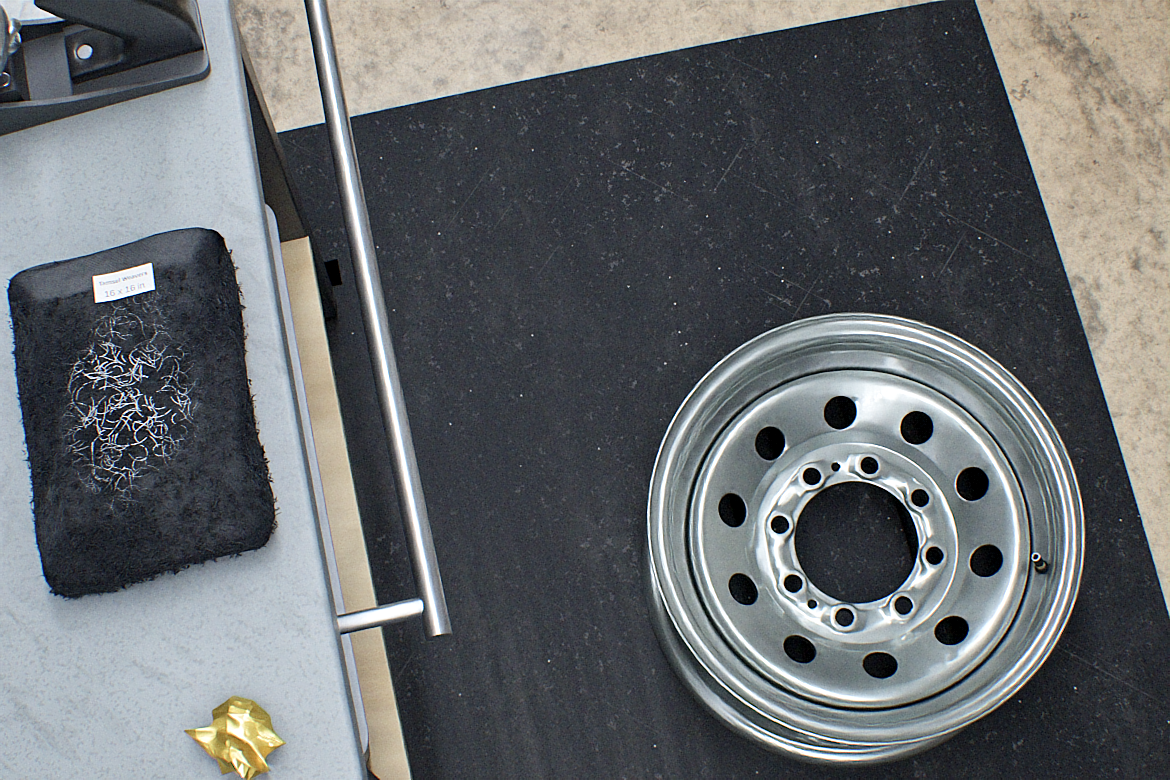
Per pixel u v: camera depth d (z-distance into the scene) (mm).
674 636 1712
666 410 1816
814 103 1955
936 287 1869
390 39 1992
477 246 1887
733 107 1953
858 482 1692
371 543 1761
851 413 1814
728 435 1667
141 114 955
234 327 881
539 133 1940
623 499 1779
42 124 953
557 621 1731
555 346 1843
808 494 1684
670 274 1875
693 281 1871
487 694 1703
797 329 1668
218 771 818
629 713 1696
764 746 1676
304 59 1983
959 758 1677
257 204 934
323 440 1574
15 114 931
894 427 1691
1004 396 1645
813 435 1693
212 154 945
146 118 954
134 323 872
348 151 1033
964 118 1949
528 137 1938
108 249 893
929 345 1664
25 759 818
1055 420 1811
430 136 1939
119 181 939
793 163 1926
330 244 1888
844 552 1758
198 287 880
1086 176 1926
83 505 834
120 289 878
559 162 1926
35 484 842
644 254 1884
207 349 867
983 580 1626
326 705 830
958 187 1916
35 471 845
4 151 946
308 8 1074
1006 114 1952
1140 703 1696
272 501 845
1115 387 1830
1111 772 1670
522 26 1999
